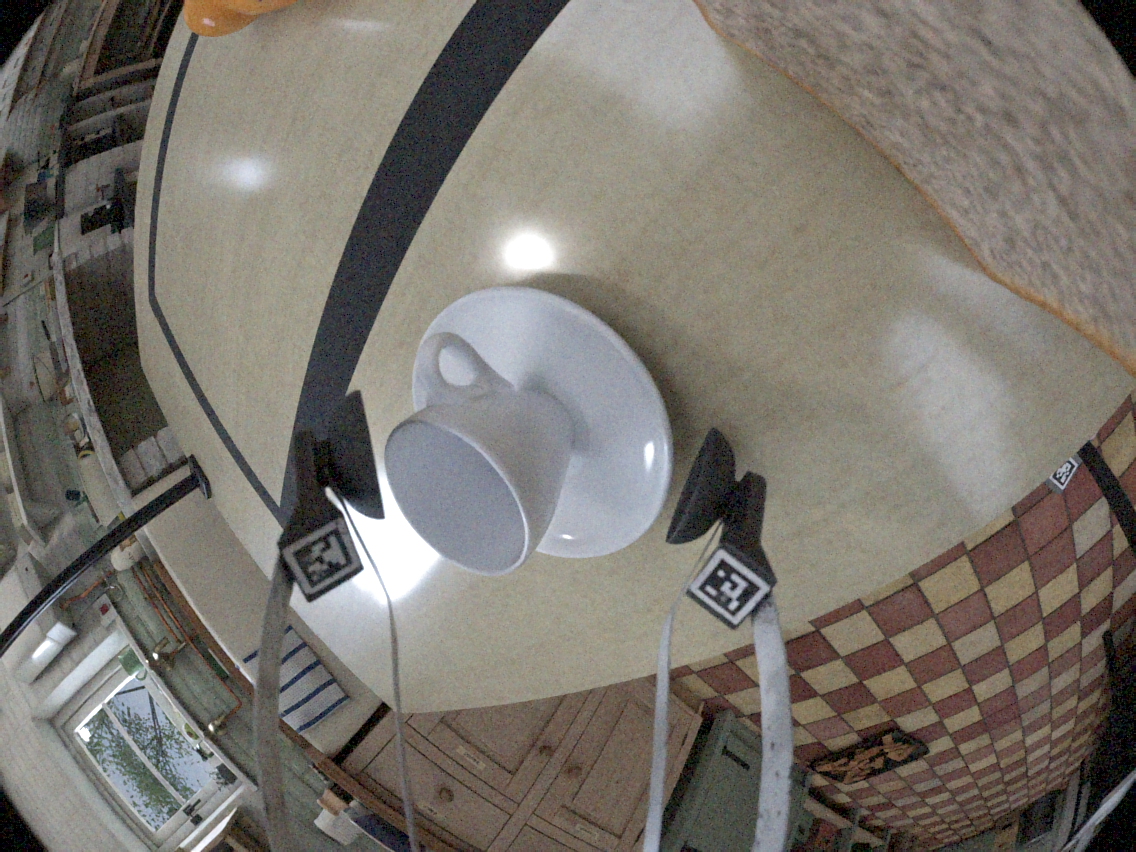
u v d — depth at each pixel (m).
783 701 0.088
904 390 0.124
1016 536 0.657
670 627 0.103
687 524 0.130
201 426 0.476
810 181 0.112
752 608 0.114
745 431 0.160
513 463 0.132
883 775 1.170
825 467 0.150
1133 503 0.382
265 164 0.214
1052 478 0.461
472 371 0.160
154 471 0.792
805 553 0.168
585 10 0.111
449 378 0.198
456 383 0.199
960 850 1.040
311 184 0.203
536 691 0.327
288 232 0.228
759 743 1.336
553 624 0.268
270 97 0.188
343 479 0.117
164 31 1.193
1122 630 0.398
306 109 0.181
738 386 0.154
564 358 0.169
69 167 0.763
